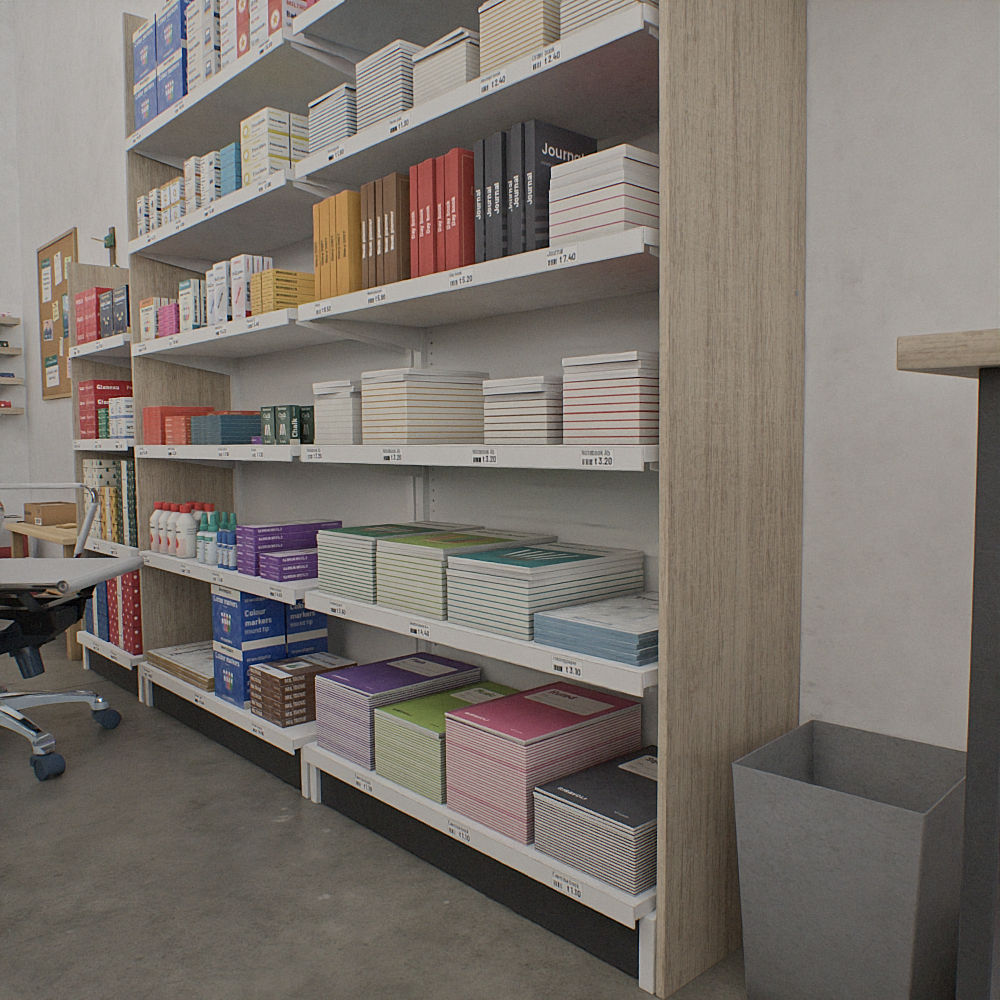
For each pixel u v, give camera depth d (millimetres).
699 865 1312
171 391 2731
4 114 4720
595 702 1647
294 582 2065
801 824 1159
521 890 1495
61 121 4188
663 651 1236
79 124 3999
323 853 1735
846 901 1126
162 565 2533
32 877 1635
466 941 1425
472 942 1422
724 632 1326
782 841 1181
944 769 1270
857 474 1397
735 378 1314
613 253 1247
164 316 2478
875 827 1089
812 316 1438
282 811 1933
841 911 1133
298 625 2298
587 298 1693
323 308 1819
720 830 1345
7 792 2037
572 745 1520
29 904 1538
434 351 2097
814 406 1444
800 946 1179
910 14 1293
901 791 1312
